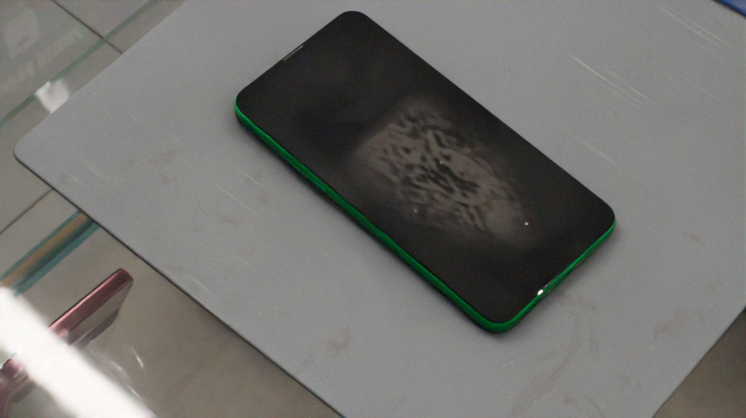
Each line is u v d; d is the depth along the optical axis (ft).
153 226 2.100
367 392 1.979
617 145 2.177
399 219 2.078
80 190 2.127
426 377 1.991
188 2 2.297
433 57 2.251
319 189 2.133
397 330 2.025
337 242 2.091
